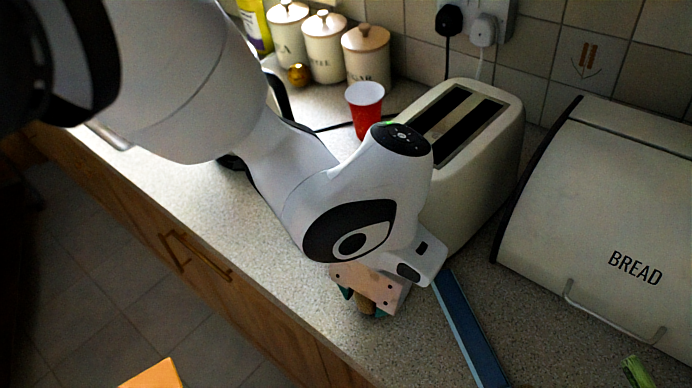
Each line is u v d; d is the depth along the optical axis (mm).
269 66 1280
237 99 315
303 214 487
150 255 2083
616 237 631
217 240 885
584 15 786
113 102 274
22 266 2137
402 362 682
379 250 579
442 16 905
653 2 708
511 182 819
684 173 621
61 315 1928
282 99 890
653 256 607
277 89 876
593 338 670
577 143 687
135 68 263
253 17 1236
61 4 230
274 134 522
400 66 1147
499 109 738
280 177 519
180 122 299
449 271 755
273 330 1173
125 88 269
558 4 804
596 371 639
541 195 686
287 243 859
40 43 212
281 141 534
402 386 659
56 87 260
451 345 690
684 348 610
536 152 699
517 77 945
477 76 945
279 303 795
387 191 504
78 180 2095
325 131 1061
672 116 790
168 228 1298
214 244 880
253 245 866
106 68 247
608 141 677
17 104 205
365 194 492
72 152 1688
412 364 679
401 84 1144
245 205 937
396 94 1120
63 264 2113
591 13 777
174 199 976
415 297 751
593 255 650
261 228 891
